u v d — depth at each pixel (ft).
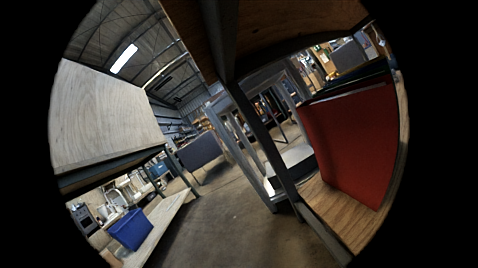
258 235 1.306
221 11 0.240
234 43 0.469
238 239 1.397
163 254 1.170
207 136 5.466
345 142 0.479
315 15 0.518
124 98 2.679
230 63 0.661
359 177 0.351
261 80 1.331
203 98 32.231
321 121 0.673
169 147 17.532
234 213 2.257
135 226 1.288
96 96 1.395
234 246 1.249
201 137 5.457
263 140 1.026
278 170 1.029
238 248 1.170
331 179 0.757
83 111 0.896
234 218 2.074
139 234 1.199
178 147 20.174
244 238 1.369
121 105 2.441
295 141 3.872
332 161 0.686
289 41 1.009
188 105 32.391
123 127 2.262
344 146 0.497
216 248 1.310
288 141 4.307
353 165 0.422
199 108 32.376
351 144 0.421
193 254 1.214
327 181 0.843
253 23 0.562
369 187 0.221
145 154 2.852
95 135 1.193
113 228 0.849
